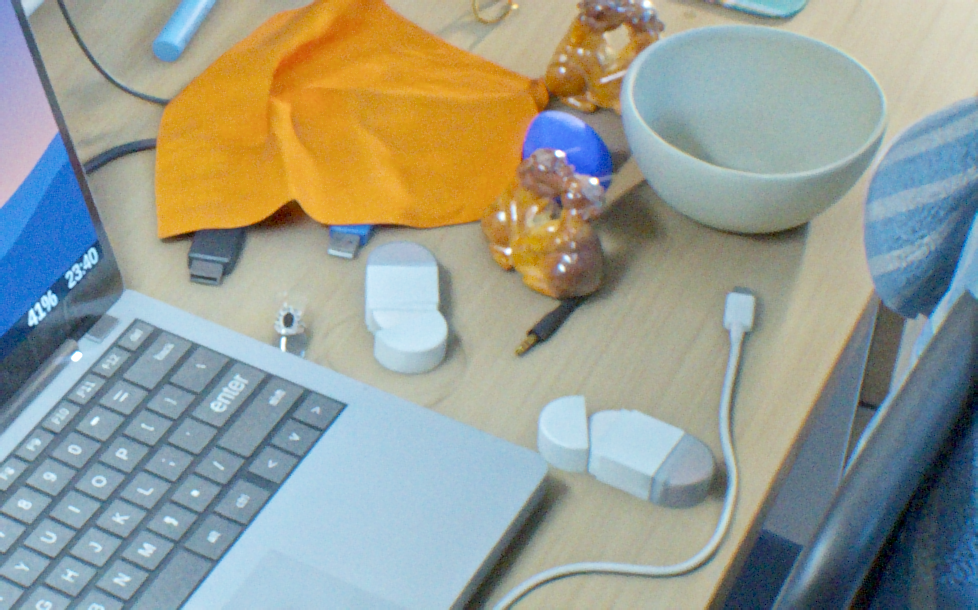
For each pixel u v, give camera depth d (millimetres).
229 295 1194
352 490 1072
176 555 1046
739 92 1258
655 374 1141
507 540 1060
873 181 1124
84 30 1358
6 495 1078
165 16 1365
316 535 1053
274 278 1201
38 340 1126
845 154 1219
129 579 1037
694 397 1129
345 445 1092
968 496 884
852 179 1176
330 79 1314
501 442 1089
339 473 1080
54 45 1349
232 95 1284
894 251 1108
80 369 1135
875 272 1116
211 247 1204
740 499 1082
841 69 1228
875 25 1332
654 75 1243
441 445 1090
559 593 1046
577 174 1166
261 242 1221
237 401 1113
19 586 1039
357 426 1100
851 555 850
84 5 1376
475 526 1053
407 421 1101
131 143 1274
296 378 1125
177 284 1201
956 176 1073
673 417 1120
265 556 1046
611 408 1126
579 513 1080
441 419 1102
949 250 1111
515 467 1078
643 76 1236
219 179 1246
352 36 1330
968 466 889
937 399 891
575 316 1172
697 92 1257
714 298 1178
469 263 1203
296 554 1046
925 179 1083
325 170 1252
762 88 1255
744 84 1257
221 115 1284
